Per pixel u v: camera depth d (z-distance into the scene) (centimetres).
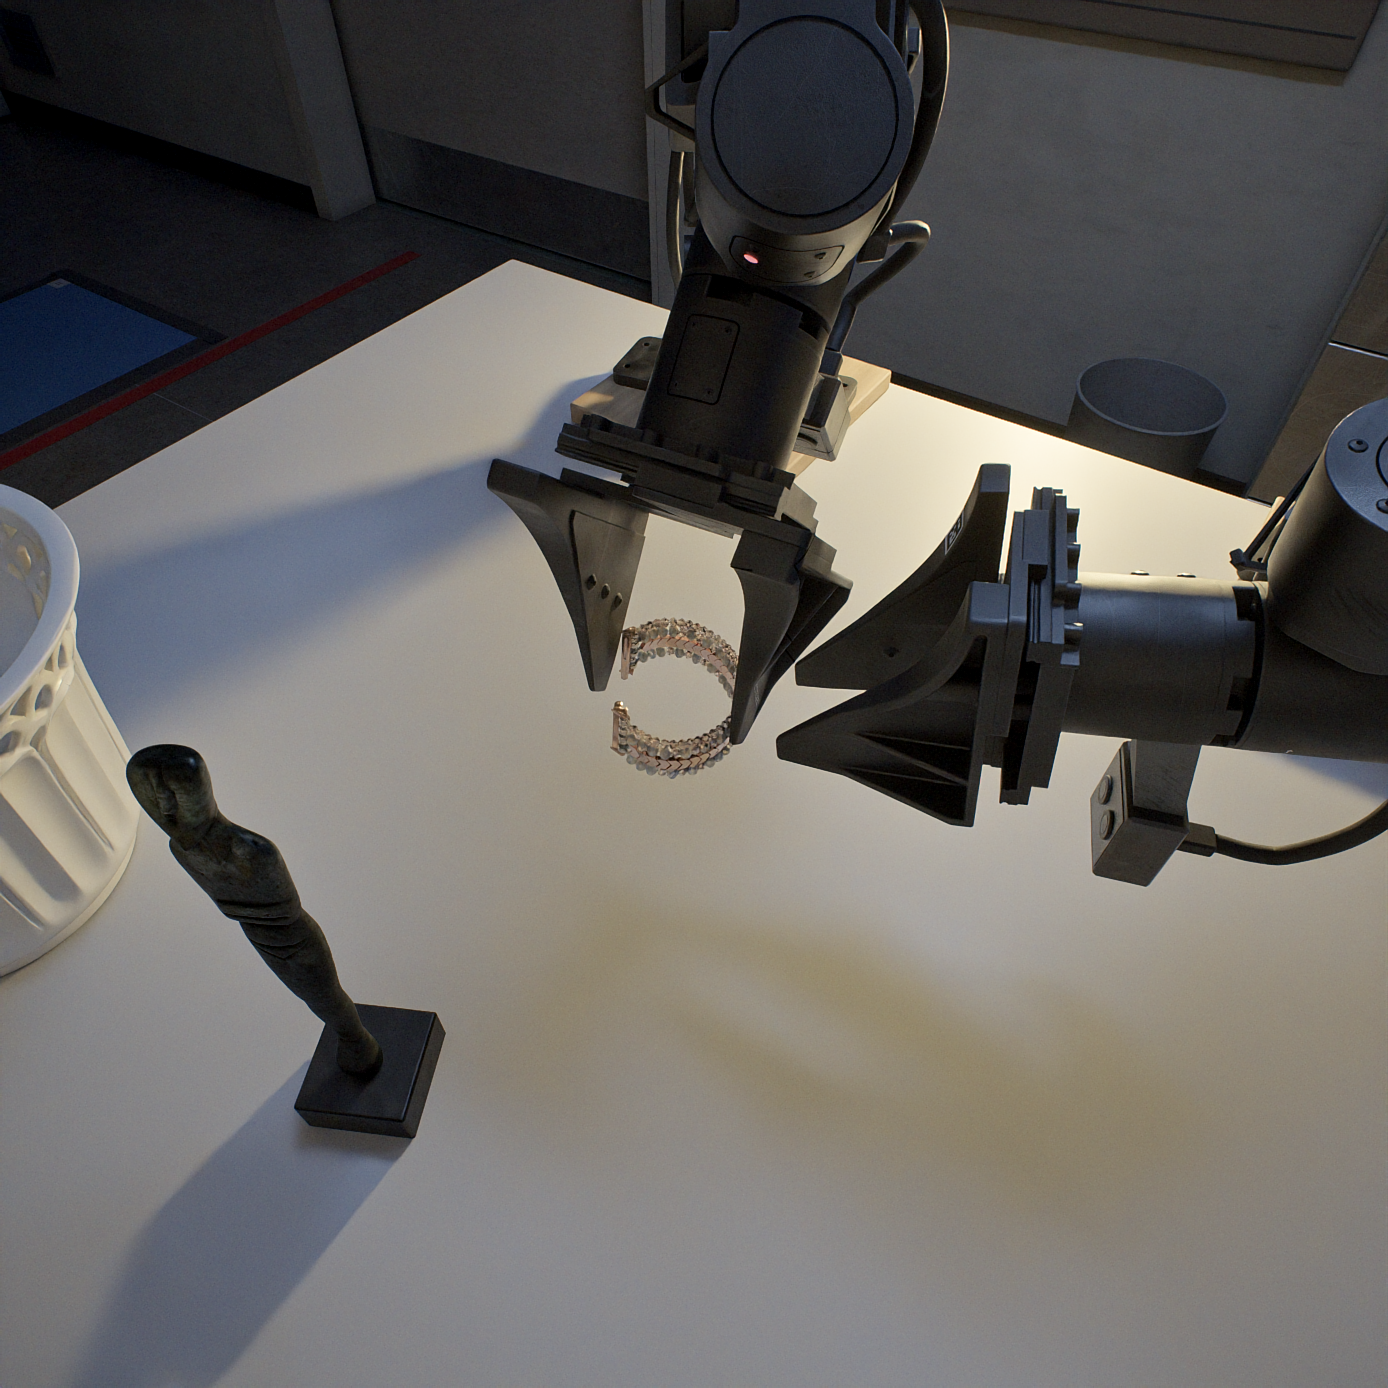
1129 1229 40.3
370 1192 41.3
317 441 79.3
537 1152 42.4
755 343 31.7
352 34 258.9
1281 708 30.0
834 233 25.4
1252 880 51.4
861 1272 39.3
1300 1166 41.9
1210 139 152.5
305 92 259.6
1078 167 165.4
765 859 52.4
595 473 76.2
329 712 59.6
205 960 48.5
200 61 273.9
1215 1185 41.4
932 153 177.5
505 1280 39.1
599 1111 43.5
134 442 207.1
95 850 47.7
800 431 41.3
